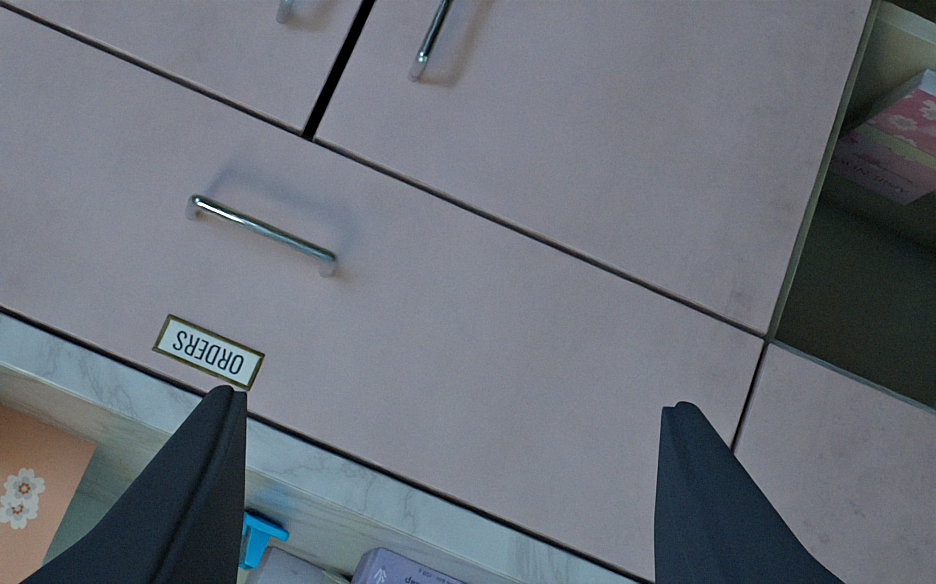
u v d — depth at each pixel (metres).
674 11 1.376
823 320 1.756
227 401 0.150
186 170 1.244
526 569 1.199
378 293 1.245
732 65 1.371
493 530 1.203
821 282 1.770
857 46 1.403
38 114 1.234
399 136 1.289
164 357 1.196
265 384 1.205
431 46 1.278
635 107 1.340
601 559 1.217
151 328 1.201
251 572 1.442
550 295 1.273
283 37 1.295
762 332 1.302
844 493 1.272
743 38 1.382
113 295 1.202
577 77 1.338
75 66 1.252
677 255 1.306
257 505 1.291
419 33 1.320
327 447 1.210
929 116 1.529
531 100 1.322
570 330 1.268
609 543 1.221
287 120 1.274
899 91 1.536
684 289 1.298
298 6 1.306
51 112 1.236
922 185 1.646
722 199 1.330
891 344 1.764
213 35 1.283
